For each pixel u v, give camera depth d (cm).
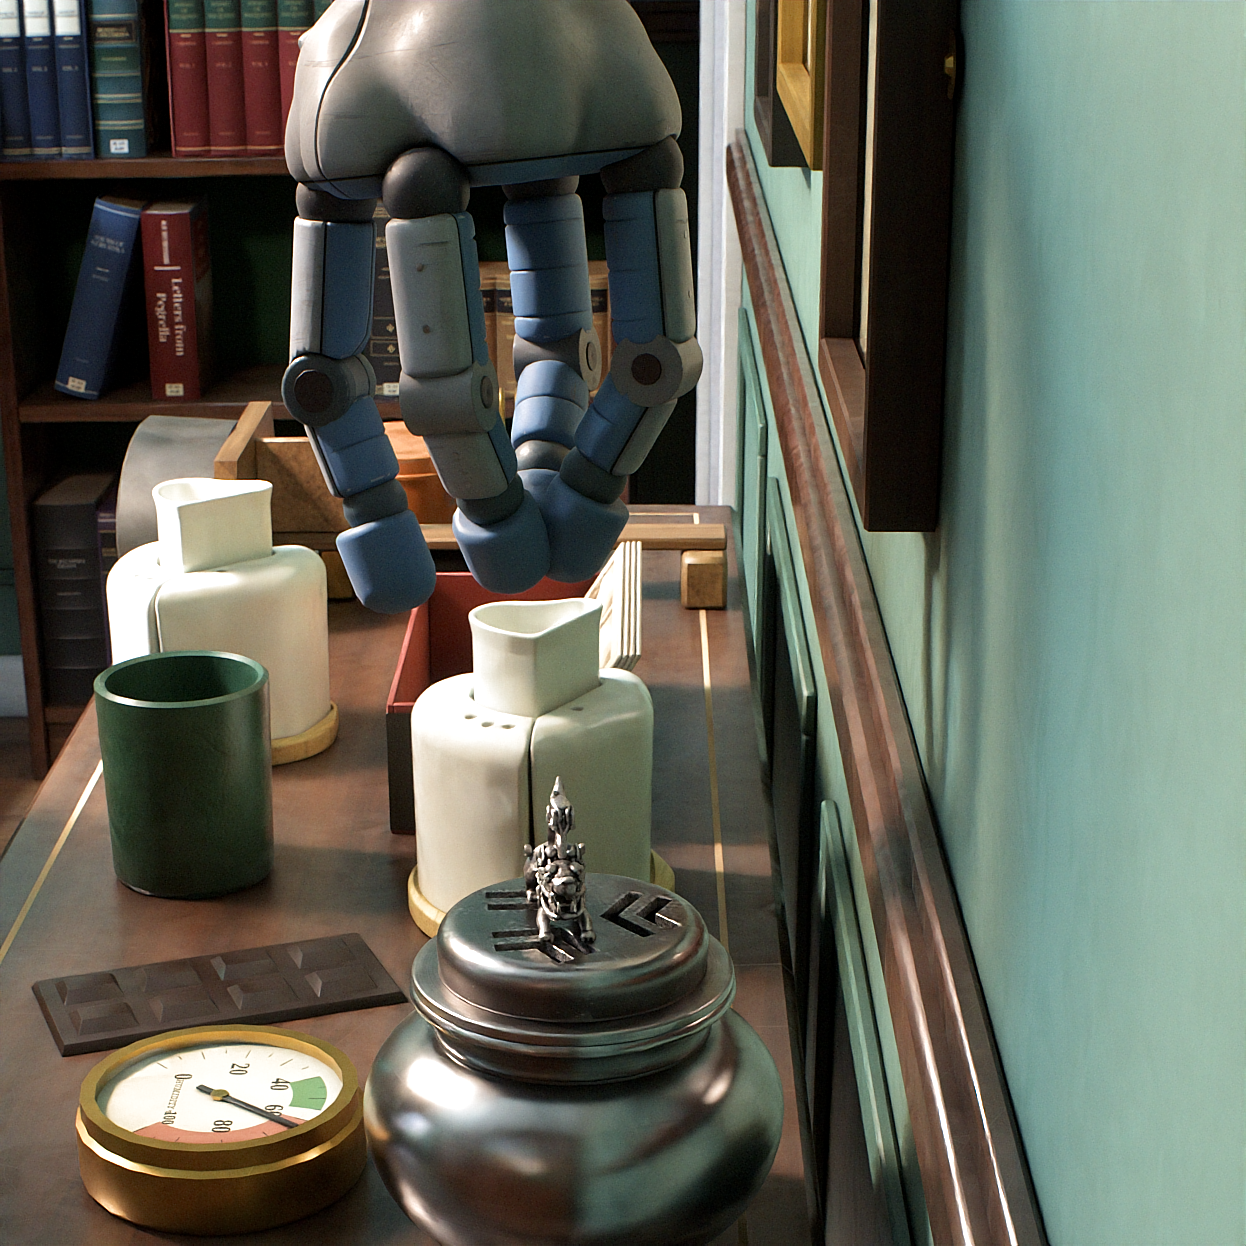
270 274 344.0
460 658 133.5
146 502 139.4
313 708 126.5
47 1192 88.0
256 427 145.9
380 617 145.3
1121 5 45.6
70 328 326.4
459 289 69.1
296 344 75.7
